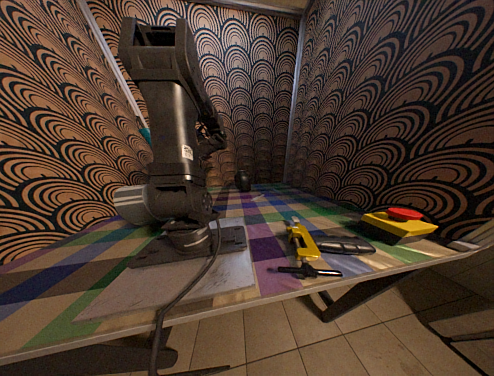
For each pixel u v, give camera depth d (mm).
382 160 282
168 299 119
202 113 293
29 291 143
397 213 191
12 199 202
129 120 471
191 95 160
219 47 453
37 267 178
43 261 190
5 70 214
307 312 604
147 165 137
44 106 254
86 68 346
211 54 460
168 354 431
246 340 516
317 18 396
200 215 148
